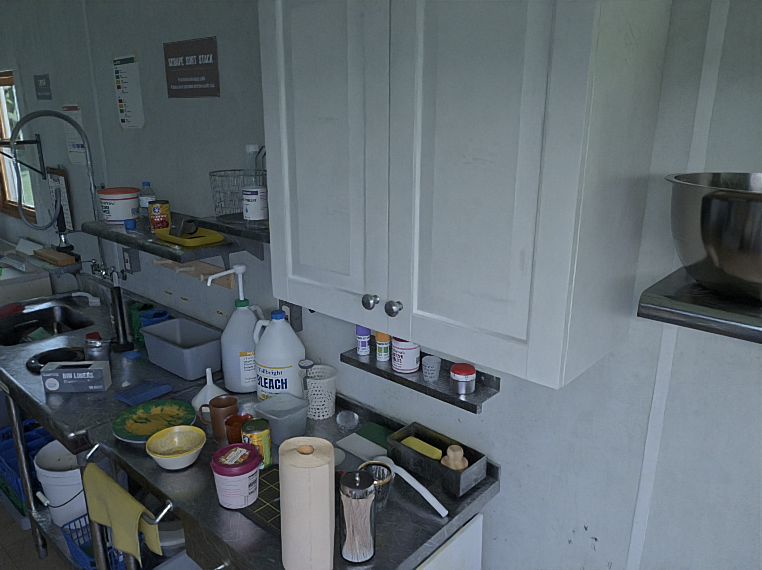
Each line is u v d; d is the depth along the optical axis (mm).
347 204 1222
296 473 1092
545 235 939
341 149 1200
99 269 2662
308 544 1139
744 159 1009
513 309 1012
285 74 1272
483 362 1075
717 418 1130
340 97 1171
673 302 853
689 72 1036
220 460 1362
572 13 836
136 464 1542
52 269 3007
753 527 1128
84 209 2905
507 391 1445
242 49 1836
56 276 3371
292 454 1121
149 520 1405
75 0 2502
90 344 2090
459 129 1004
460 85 984
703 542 1199
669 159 1088
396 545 1260
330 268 1300
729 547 1167
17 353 2288
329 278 1316
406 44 1037
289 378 1795
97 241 2883
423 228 1109
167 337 2275
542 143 914
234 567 1277
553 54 867
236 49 1855
